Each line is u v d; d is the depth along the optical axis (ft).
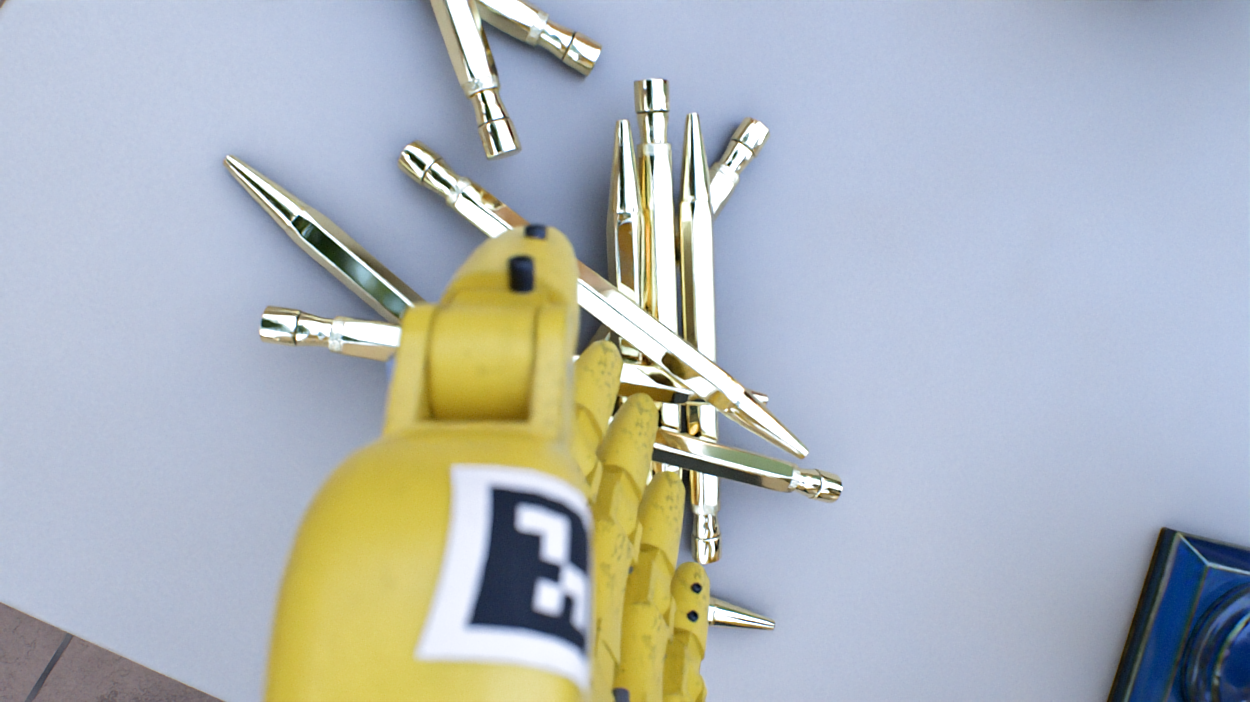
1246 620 0.955
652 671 0.496
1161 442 0.995
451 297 0.255
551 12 0.744
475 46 0.664
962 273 0.891
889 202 0.857
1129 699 0.998
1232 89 0.958
